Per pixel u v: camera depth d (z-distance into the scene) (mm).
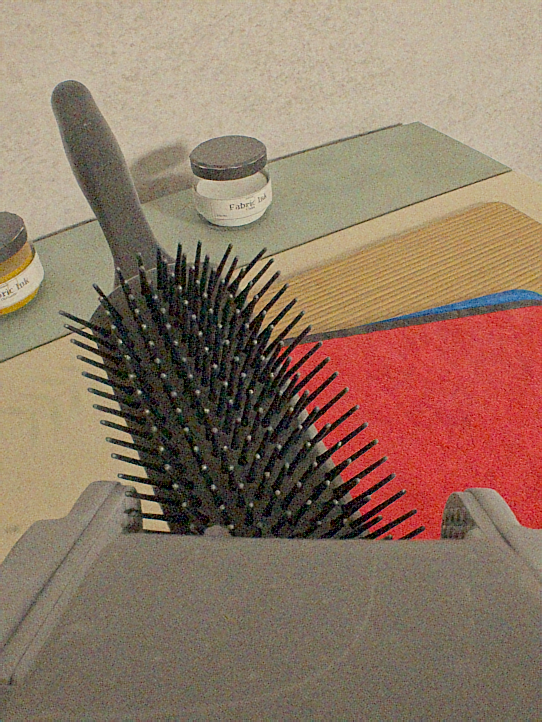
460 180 539
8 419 355
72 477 321
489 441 303
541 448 296
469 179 540
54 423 351
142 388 140
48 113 474
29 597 84
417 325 373
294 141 615
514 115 753
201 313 150
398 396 331
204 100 538
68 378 378
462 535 120
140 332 159
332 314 396
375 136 621
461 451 300
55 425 349
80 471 323
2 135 465
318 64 572
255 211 487
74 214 543
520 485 282
